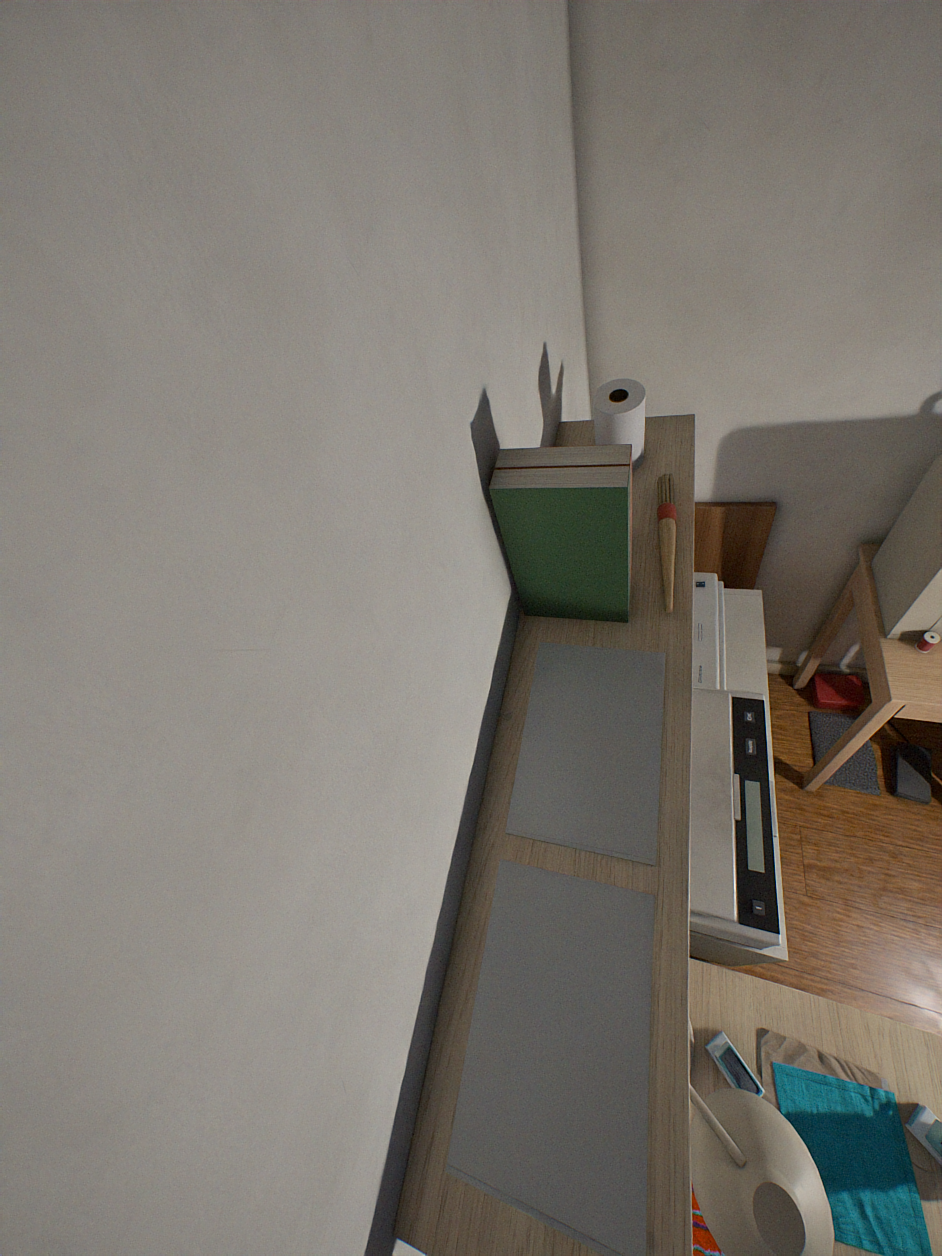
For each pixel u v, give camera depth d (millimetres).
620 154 826
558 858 498
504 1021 441
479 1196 391
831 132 758
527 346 623
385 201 298
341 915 297
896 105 727
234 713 210
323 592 263
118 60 157
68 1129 160
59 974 153
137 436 165
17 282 134
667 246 909
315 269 243
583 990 438
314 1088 282
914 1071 810
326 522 262
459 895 498
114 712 163
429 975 434
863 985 1415
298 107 228
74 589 150
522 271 583
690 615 599
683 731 531
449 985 465
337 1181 312
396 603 340
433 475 384
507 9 483
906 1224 739
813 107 743
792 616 1642
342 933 299
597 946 452
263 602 223
